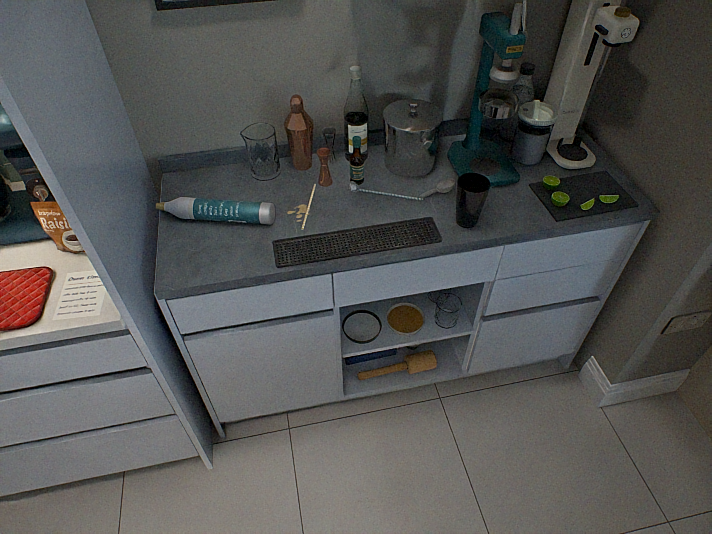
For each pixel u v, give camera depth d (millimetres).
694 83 1340
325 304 1482
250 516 1742
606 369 1929
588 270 1639
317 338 1595
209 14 1315
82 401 1390
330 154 1604
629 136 1609
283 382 1737
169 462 1870
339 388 1887
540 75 1653
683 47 1356
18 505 1772
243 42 1383
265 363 1633
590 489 1795
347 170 1599
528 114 1519
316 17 1376
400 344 1729
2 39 783
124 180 1318
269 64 1441
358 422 1970
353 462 1865
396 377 1945
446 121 1694
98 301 1210
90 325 1166
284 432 1945
